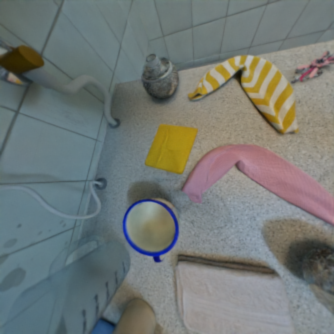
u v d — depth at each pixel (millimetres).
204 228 222
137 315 198
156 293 222
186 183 235
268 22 484
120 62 402
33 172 209
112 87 374
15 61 152
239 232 205
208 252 212
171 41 584
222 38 555
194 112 282
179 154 256
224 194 225
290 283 173
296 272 174
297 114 218
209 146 253
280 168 198
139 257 246
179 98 304
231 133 246
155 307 217
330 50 225
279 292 158
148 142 302
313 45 236
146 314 204
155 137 287
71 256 285
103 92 292
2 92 171
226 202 221
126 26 418
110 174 316
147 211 248
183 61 681
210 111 270
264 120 232
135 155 305
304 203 175
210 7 456
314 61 217
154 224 238
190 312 182
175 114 297
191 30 533
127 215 197
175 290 214
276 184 198
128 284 240
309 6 432
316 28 491
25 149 198
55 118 235
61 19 234
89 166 315
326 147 195
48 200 233
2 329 187
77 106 275
